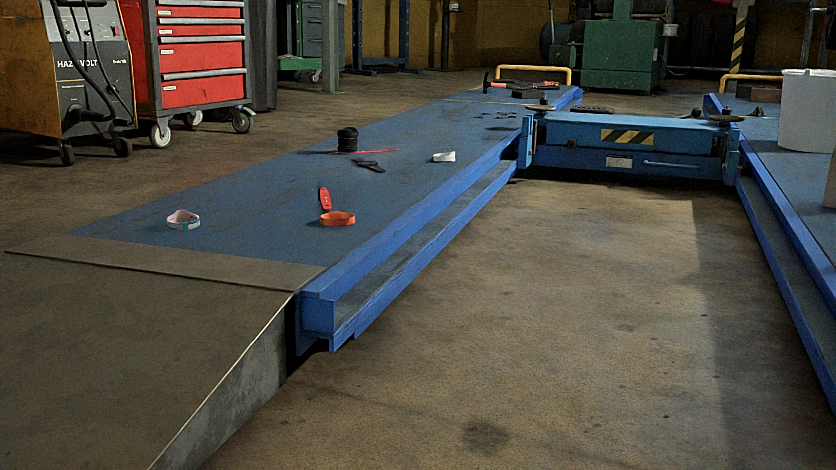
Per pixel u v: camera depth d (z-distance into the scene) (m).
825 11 6.201
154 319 1.232
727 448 1.164
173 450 1.012
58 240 1.527
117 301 1.285
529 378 1.375
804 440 1.192
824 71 2.972
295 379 1.350
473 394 1.312
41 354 1.160
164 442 0.979
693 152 2.901
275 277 1.345
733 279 1.928
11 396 1.074
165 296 1.293
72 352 1.162
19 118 3.140
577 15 8.791
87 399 1.061
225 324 1.210
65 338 1.195
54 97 2.967
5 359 1.153
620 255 2.102
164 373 1.106
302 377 1.358
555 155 3.046
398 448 1.143
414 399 1.290
